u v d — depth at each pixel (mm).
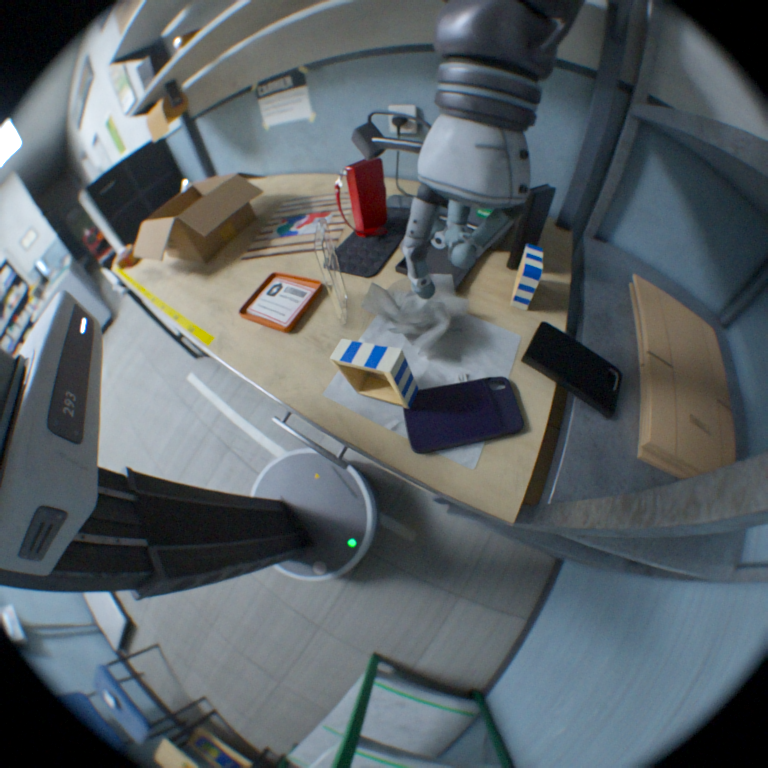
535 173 492
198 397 1373
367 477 1122
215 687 528
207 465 1167
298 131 649
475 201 120
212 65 387
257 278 490
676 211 317
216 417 1301
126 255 623
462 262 157
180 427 1278
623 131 256
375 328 398
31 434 56
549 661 456
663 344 324
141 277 605
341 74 427
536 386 336
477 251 170
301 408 343
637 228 429
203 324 441
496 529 872
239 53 354
